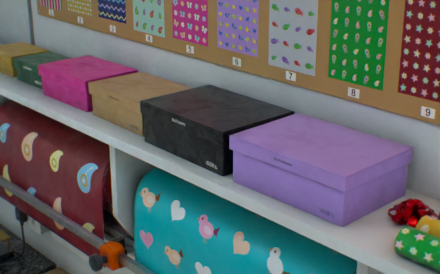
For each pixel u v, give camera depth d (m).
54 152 1.608
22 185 1.756
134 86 1.380
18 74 1.659
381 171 1.003
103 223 1.500
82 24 1.670
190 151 1.186
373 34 1.068
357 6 1.078
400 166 1.035
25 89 1.595
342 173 0.955
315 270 1.085
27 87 1.610
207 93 1.300
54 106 1.479
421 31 1.006
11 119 1.759
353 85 1.117
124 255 1.432
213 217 1.247
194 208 1.282
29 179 1.720
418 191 1.079
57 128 1.640
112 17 1.571
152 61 1.508
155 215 1.351
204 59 1.371
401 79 1.049
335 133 1.101
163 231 1.340
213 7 1.319
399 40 1.037
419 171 1.069
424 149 1.054
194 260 1.284
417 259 0.873
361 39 1.086
